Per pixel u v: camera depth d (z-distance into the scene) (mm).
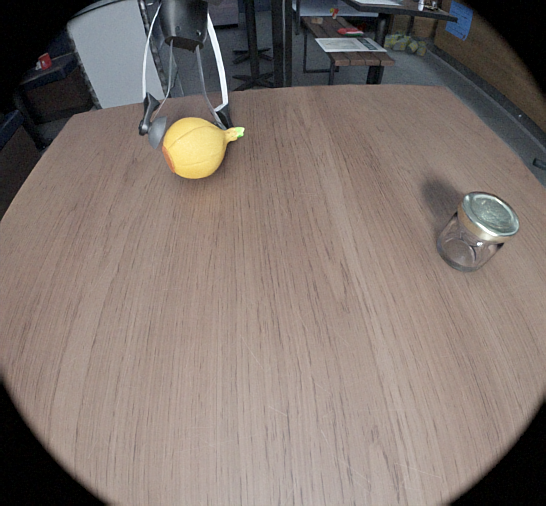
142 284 246
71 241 280
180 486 155
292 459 165
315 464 162
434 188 315
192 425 178
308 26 1923
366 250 263
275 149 368
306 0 3768
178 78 1598
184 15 284
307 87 488
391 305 228
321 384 193
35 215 308
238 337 215
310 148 368
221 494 152
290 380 195
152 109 284
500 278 239
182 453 167
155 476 158
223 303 233
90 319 226
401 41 2822
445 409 177
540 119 1659
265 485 156
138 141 395
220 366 202
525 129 1854
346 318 223
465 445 161
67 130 436
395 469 157
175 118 432
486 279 239
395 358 202
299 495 152
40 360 202
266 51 2829
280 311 228
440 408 178
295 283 243
